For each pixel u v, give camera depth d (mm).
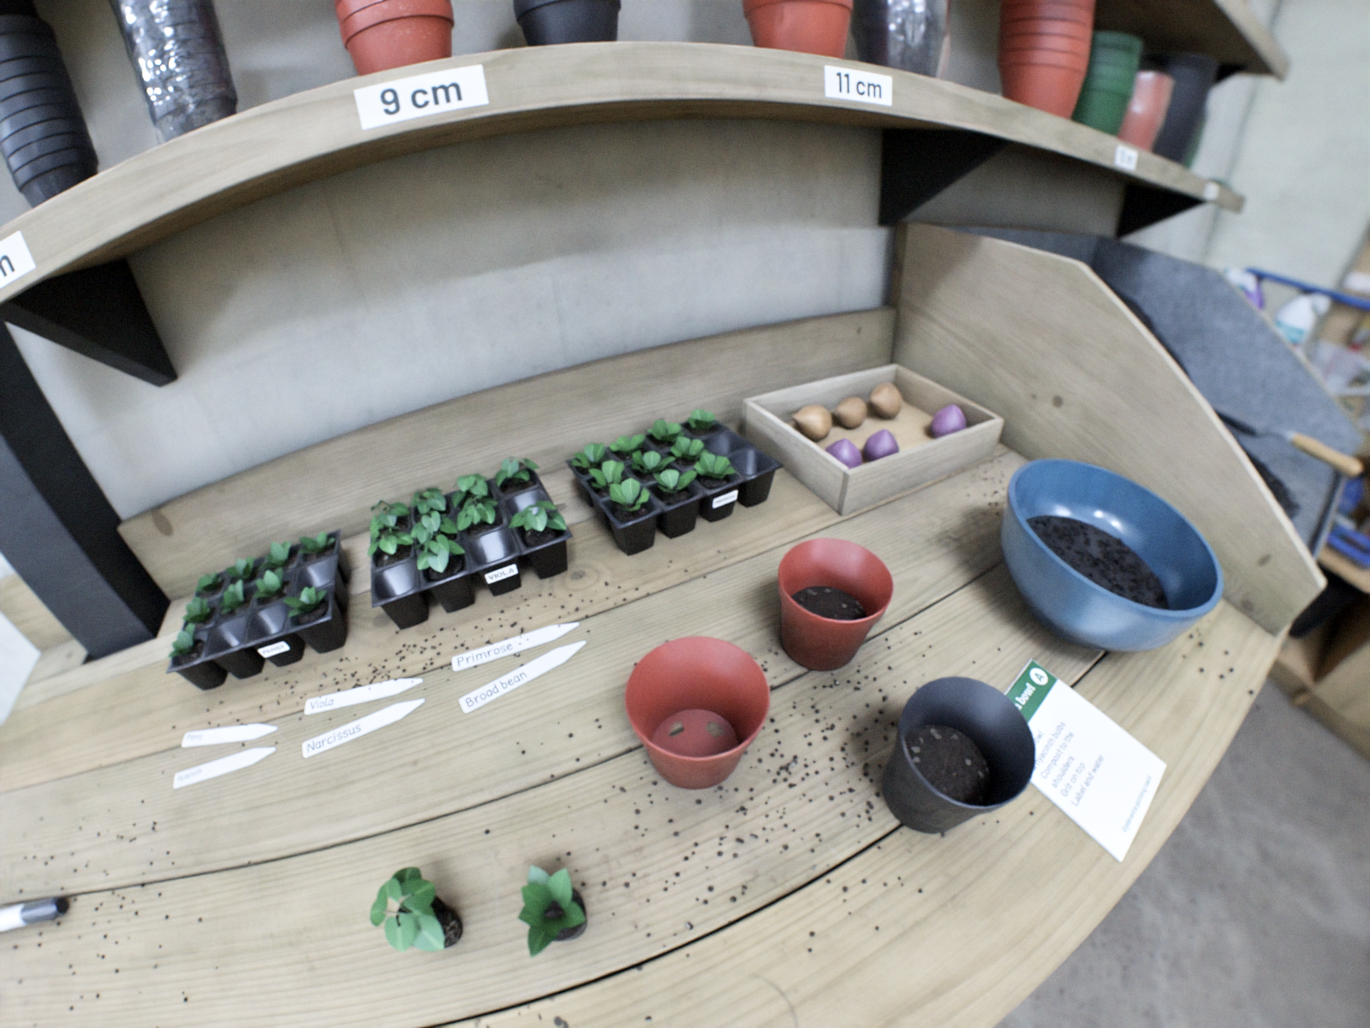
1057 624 327
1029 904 210
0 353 316
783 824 293
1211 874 619
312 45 322
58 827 298
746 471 569
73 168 214
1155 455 382
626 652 424
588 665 418
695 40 428
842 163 569
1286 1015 367
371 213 445
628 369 614
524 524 476
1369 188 517
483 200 478
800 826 289
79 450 436
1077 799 247
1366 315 618
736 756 287
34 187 201
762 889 262
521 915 224
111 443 452
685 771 291
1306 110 574
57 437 400
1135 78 388
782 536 511
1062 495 414
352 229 447
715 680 344
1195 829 707
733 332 643
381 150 345
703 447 574
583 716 380
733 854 283
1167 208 675
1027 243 701
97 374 406
